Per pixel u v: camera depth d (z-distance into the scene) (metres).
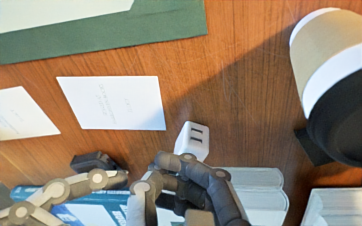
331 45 0.128
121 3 0.182
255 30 0.190
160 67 0.222
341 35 0.128
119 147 0.312
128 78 0.233
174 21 0.188
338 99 0.108
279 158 0.295
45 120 0.289
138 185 0.196
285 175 0.318
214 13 0.184
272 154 0.291
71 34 0.205
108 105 0.261
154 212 0.176
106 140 0.304
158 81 0.233
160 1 0.178
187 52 0.209
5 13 0.197
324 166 0.297
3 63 0.233
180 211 0.219
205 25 0.188
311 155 0.265
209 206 0.189
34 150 0.336
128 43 0.205
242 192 0.296
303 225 0.345
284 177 0.321
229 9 0.181
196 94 0.239
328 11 0.159
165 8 0.181
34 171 0.376
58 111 0.276
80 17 0.193
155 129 0.280
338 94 0.108
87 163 0.314
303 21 0.174
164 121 0.270
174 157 0.208
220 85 0.229
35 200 0.193
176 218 0.309
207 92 0.236
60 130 0.300
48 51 0.219
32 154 0.343
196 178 0.195
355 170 0.296
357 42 0.117
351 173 0.301
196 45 0.203
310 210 0.309
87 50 0.214
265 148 0.285
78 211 0.407
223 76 0.222
